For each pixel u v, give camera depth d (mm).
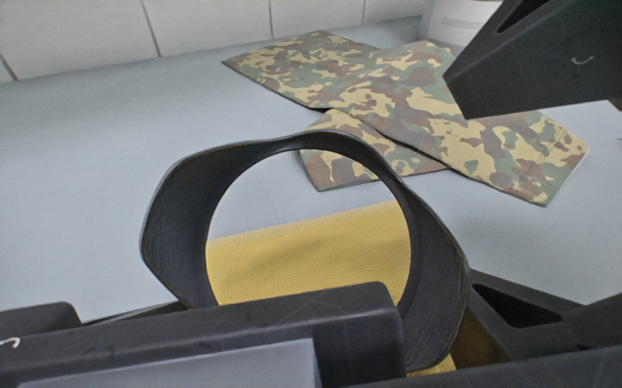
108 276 164
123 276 164
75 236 184
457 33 362
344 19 465
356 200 204
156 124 273
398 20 495
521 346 61
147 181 219
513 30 79
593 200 203
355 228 182
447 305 78
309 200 205
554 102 91
